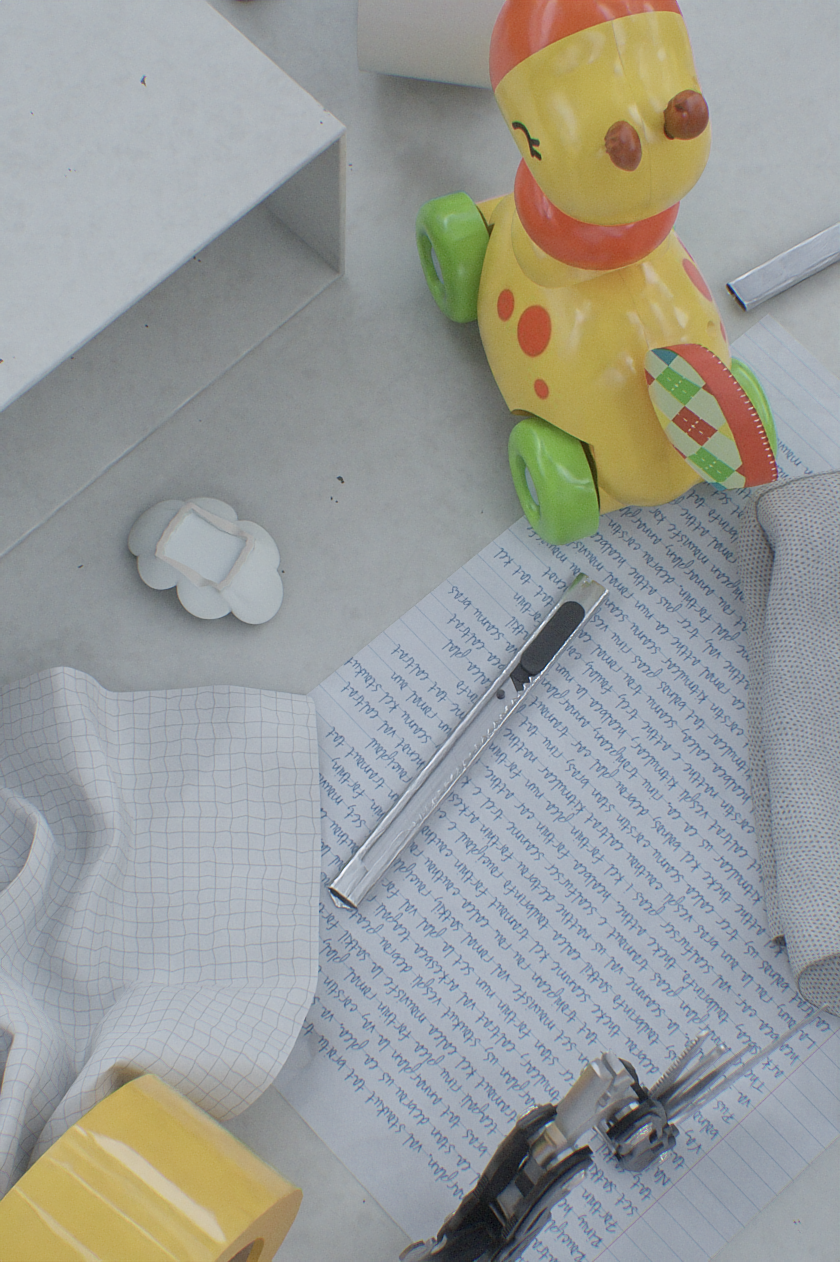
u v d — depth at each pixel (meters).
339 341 0.884
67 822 0.814
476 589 0.851
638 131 0.740
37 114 0.811
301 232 0.891
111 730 0.824
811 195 0.912
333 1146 0.780
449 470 0.867
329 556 0.854
